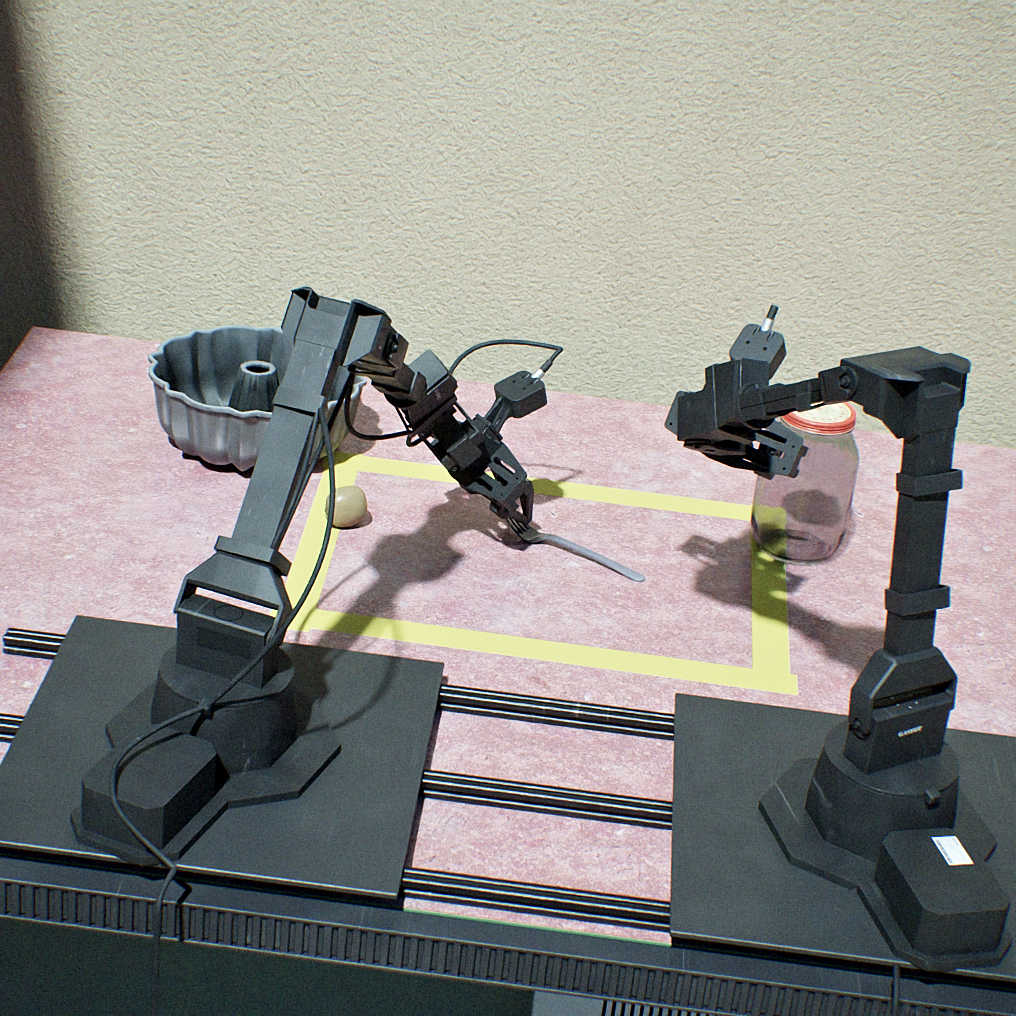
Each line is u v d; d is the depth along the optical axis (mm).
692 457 2715
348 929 1861
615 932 1875
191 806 1894
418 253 2909
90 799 1857
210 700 1922
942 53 2710
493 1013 2466
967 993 1852
